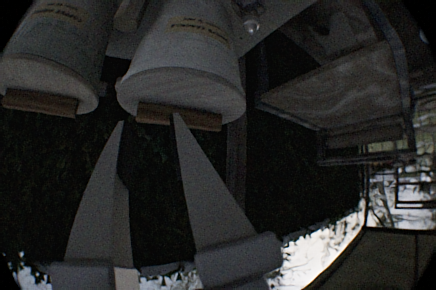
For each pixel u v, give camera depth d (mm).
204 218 51
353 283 918
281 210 1083
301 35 907
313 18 602
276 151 1114
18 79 147
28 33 116
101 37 251
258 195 1017
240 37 414
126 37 392
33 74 152
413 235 1182
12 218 354
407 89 356
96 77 266
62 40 164
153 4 293
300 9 286
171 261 727
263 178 1003
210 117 355
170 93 273
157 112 313
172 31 238
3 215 305
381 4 534
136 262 608
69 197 486
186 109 337
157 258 689
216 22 274
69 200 489
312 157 1330
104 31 257
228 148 705
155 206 697
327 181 1468
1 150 334
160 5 299
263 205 1024
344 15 632
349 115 742
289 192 1123
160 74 214
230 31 311
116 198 54
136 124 674
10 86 154
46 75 166
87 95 256
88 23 204
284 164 1151
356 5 534
